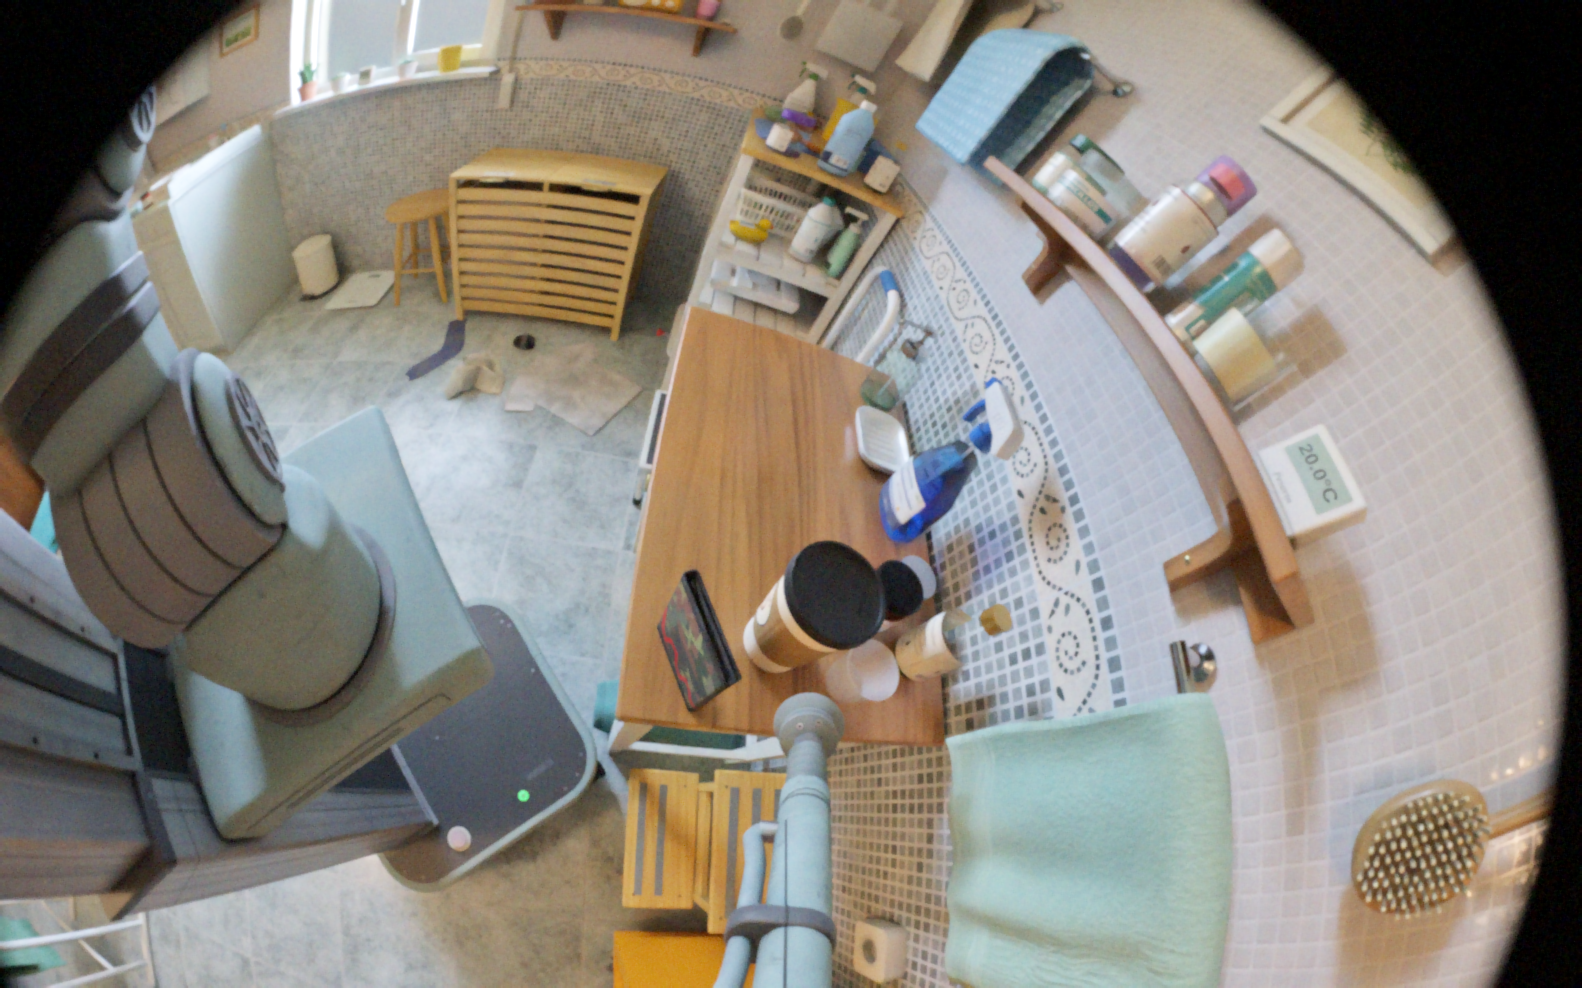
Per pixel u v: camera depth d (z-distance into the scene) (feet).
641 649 1.484
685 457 1.760
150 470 0.216
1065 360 1.368
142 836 0.331
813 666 1.686
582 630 4.022
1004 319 1.681
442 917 2.884
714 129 3.227
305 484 0.644
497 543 3.944
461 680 1.041
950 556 2.034
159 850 0.362
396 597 0.960
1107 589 1.231
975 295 1.866
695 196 4.155
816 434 2.056
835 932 0.325
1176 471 0.969
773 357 2.141
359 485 0.980
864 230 3.199
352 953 2.434
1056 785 1.077
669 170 3.762
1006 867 1.182
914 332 2.426
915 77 1.878
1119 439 1.171
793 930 0.313
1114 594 1.203
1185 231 0.518
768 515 1.813
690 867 3.149
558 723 2.936
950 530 2.049
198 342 2.390
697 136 3.314
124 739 0.367
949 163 1.938
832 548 1.264
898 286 2.621
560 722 2.943
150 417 0.194
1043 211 0.882
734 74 2.498
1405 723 0.275
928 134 1.572
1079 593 1.342
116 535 0.192
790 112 1.859
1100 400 1.232
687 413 1.832
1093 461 1.285
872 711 1.721
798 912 0.326
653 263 5.149
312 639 0.674
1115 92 0.586
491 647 2.905
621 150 3.412
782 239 3.337
